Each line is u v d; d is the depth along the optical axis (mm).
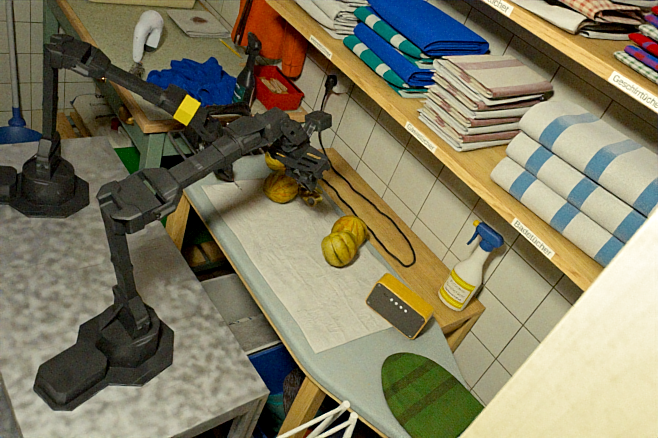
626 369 262
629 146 1043
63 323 1244
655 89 867
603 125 1104
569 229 1031
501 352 1569
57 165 1491
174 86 1387
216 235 1440
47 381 1078
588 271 1000
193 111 1383
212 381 1254
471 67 1180
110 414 1124
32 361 1155
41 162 1406
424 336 1377
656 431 256
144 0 2282
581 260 1021
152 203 962
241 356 1329
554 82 1319
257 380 1293
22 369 1136
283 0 1568
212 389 1239
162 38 2132
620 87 882
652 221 242
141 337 1185
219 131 1440
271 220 1524
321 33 1469
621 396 266
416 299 1329
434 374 1282
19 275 1301
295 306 1309
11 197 1458
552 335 289
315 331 1275
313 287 1380
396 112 1262
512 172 1095
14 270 1307
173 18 2246
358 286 1436
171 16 2256
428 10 1403
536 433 307
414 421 1166
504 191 1128
